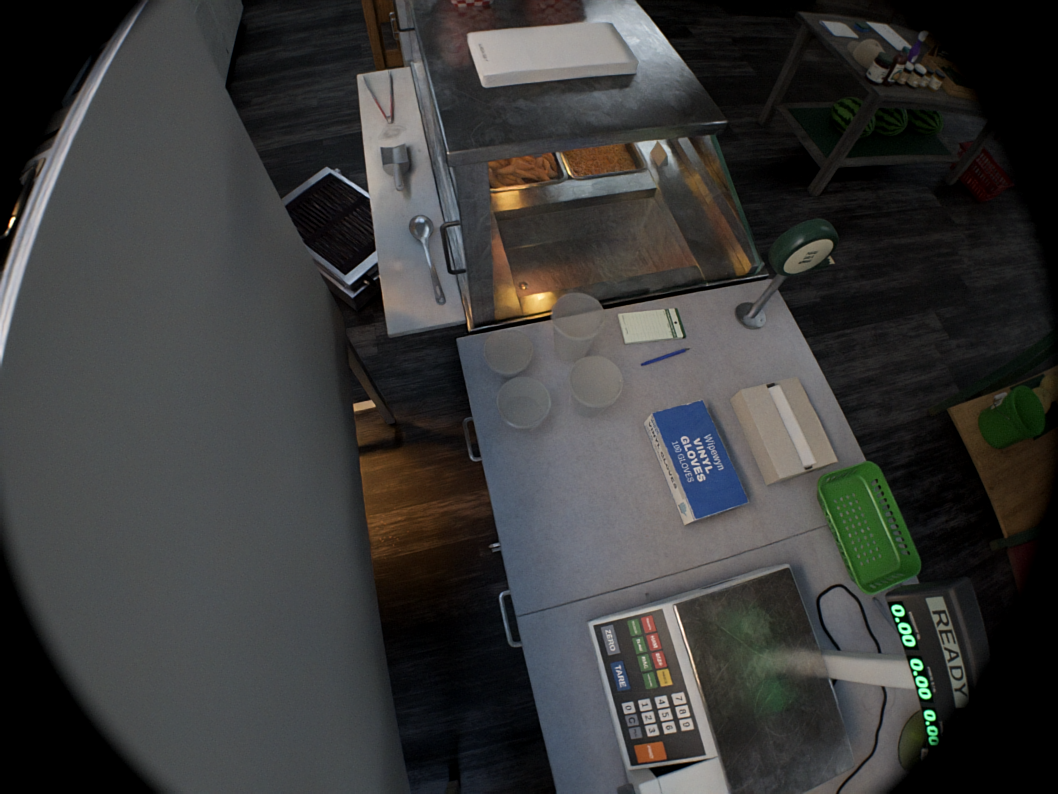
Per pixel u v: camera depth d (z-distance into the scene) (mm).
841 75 3335
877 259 2515
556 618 919
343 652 754
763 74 3246
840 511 1015
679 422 1023
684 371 1156
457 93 781
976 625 470
